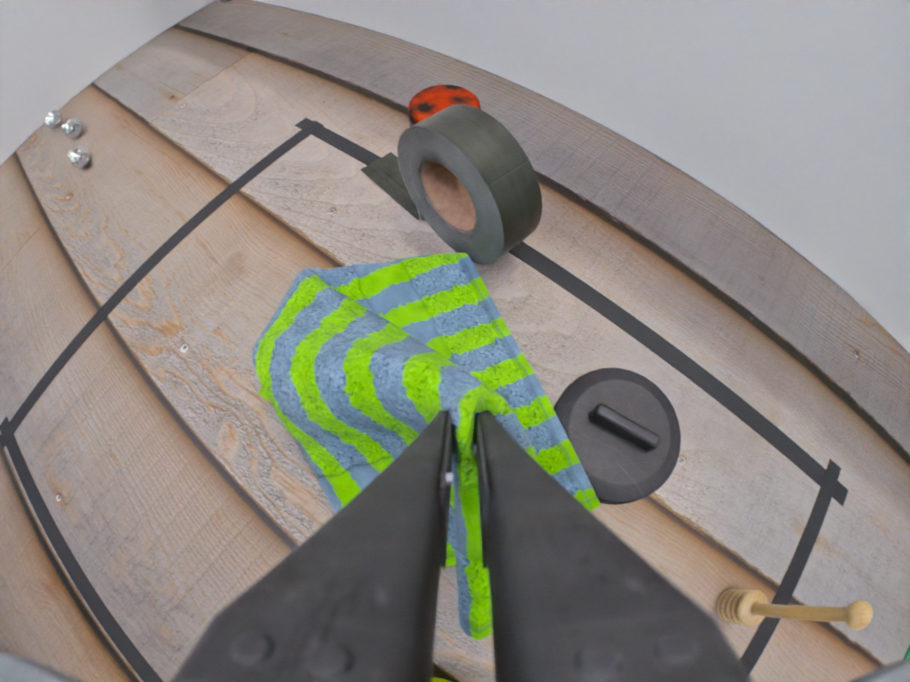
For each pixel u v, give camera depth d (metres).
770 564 0.215
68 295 0.295
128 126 0.383
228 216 0.319
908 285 0.236
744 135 0.270
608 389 0.247
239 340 0.276
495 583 0.064
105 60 0.439
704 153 0.308
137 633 0.200
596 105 0.344
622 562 0.056
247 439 0.251
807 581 0.207
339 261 0.299
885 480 0.228
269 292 0.290
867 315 0.282
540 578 0.055
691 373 0.265
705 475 0.239
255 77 0.399
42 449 0.243
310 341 0.193
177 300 0.290
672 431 0.238
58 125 0.402
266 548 0.226
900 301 0.250
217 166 0.343
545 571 0.056
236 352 0.273
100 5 0.373
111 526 0.226
